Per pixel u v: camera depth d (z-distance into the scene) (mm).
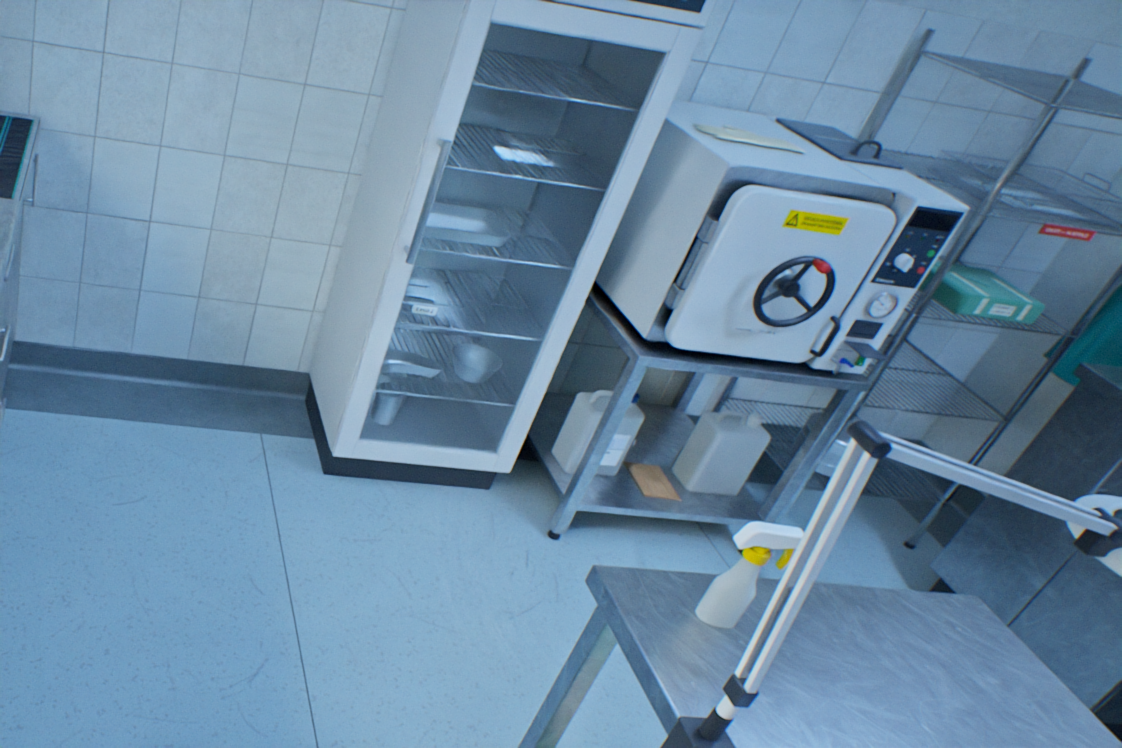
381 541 2908
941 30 2898
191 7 2710
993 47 2940
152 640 2431
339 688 2407
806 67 2934
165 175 2988
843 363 2683
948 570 3023
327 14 2747
